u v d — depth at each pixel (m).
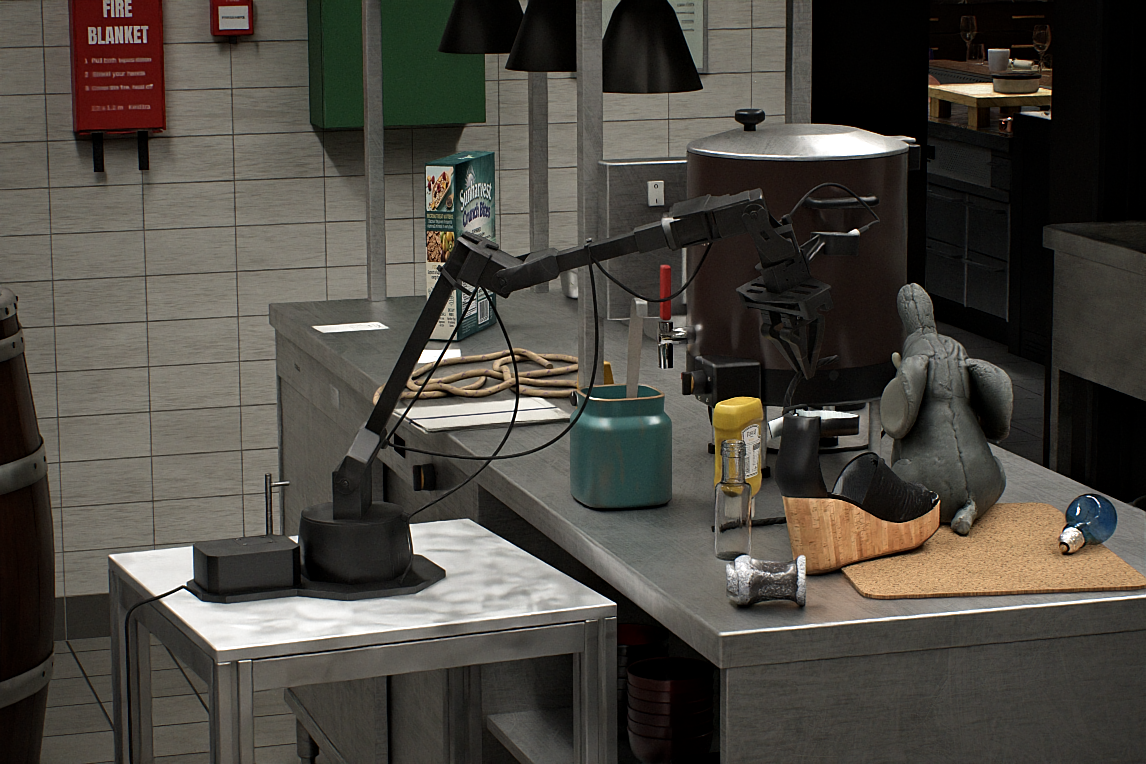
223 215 6.460
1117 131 7.609
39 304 6.375
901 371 3.578
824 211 3.799
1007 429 3.611
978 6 15.370
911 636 3.205
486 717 4.157
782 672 3.173
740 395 3.830
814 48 8.725
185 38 6.370
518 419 4.254
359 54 6.335
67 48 6.300
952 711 3.241
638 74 4.287
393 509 3.552
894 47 8.799
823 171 3.789
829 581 3.352
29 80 6.288
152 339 6.460
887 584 3.318
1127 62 7.584
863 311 3.843
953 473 3.570
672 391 4.508
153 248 6.427
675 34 4.319
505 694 4.160
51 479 6.447
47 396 6.414
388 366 4.738
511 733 4.070
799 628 3.165
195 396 6.510
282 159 6.477
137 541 6.527
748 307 3.520
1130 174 7.627
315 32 6.370
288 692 5.492
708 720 3.855
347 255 6.557
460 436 4.179
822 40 8.728
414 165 6.568
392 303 5.381
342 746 5.069
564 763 3.936
